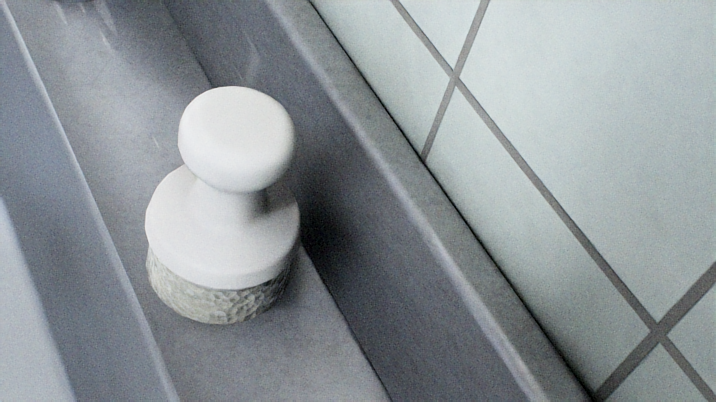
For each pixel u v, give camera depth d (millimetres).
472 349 261
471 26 252
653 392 224
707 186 193
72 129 375
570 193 232
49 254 459
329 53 315
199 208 307
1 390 479
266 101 292
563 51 221
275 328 332
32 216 479
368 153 289
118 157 371
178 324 324
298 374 322
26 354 495
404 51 287
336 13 322
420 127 290
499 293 259
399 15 285
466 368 267
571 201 233
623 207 216
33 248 501
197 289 315
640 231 213
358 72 313
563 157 231
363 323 325
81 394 465
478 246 270
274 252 312
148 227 314
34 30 409
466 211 278
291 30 320
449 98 271
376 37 301
